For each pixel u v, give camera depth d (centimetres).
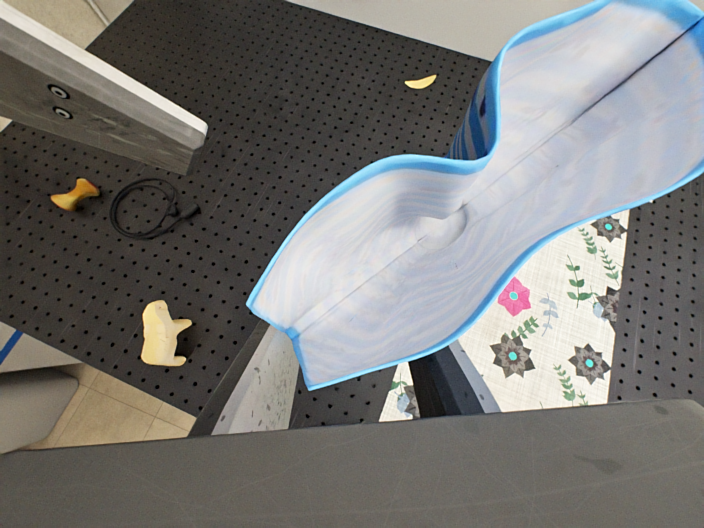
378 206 5.5
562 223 5.5
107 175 47.7
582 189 6.1
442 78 55.7
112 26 59.1
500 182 9.0
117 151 7.8
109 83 6.3
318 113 52.5
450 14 52.7
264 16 60.6
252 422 5.3
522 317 41.0
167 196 46.0
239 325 40.3
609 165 5.7
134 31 58.7
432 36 57.3
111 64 55.7
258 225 45.2
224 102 53.0
